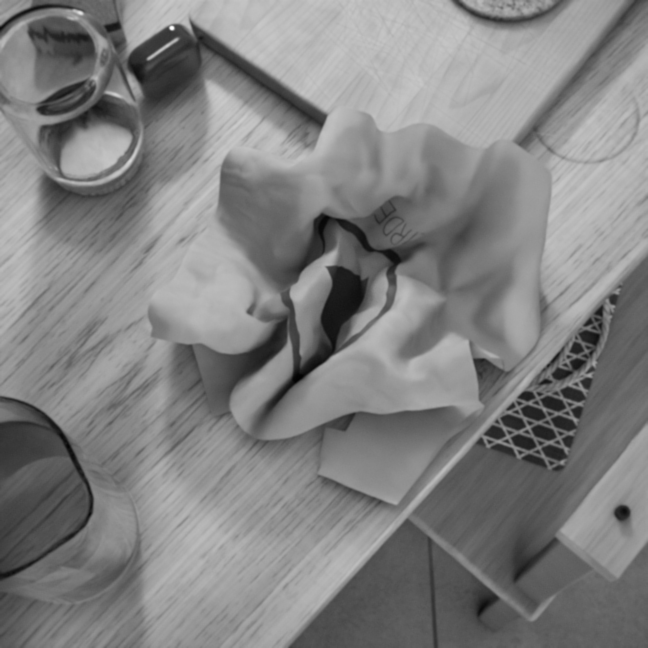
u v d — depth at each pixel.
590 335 1.081
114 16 0.834
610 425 1.055
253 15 0.834
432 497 1.044
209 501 0.750
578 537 0.641
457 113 0.802
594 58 0.834
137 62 0.799
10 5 0.873
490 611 1.297
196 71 0.835
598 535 0.641
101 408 0.773
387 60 0.817
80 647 0.726
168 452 0.762
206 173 0.822
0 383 0.782
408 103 0.806
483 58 0.814
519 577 0.976
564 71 0.808
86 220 0.816
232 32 0.831
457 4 0.828
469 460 1.052
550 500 1.038
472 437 0.755
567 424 1.056
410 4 0.830
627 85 0.826
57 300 0.798
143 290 0.797
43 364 0.785
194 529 0.745
